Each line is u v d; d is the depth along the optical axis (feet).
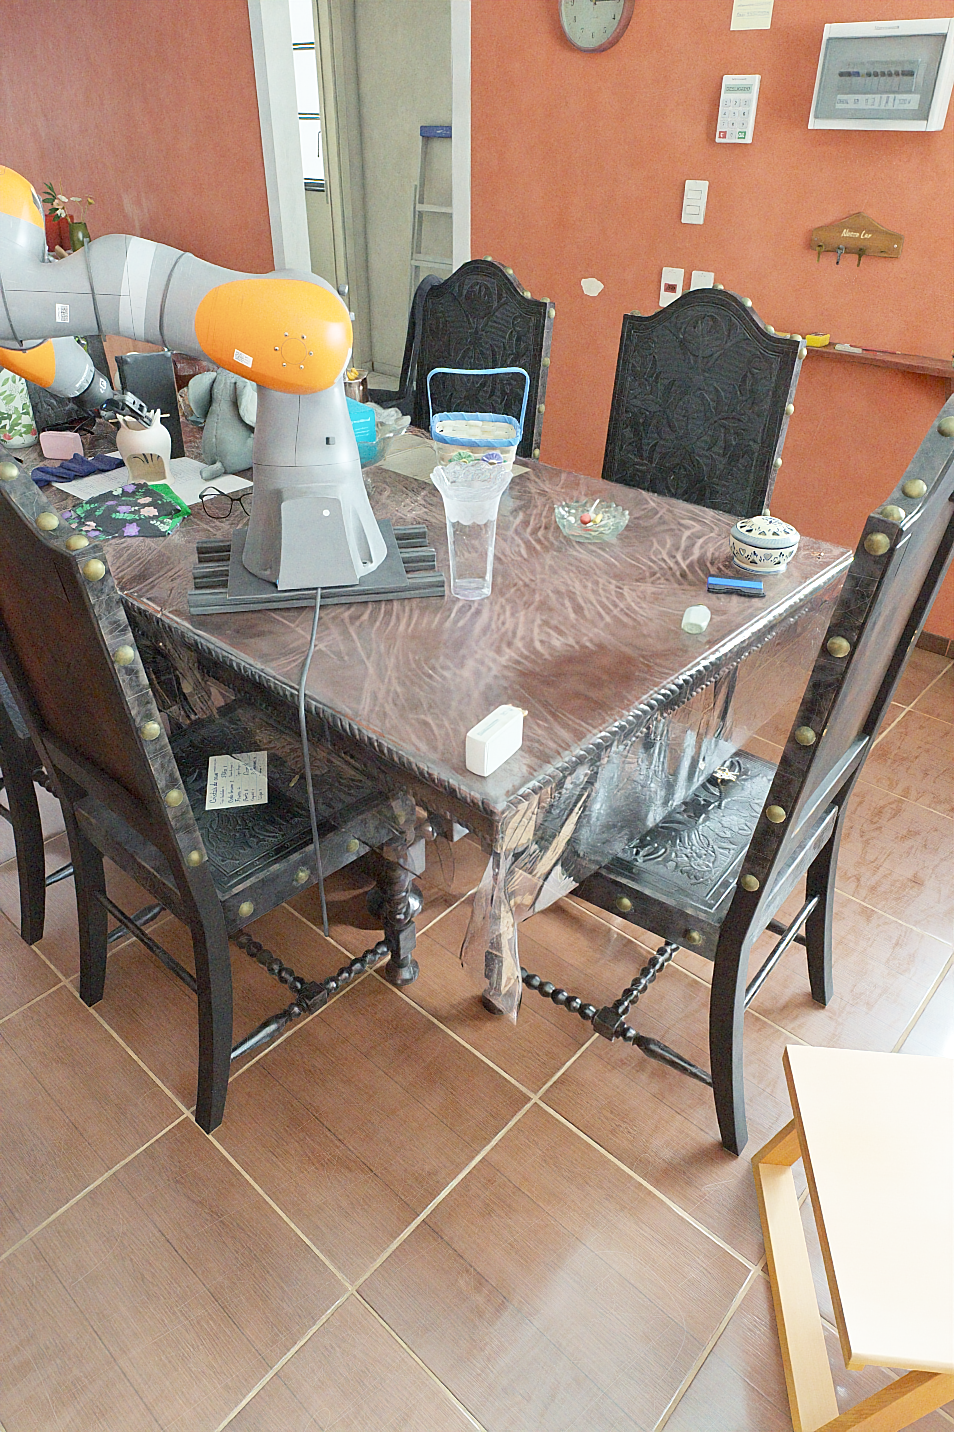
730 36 8.702
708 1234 4.724
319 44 16.524
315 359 4.312
